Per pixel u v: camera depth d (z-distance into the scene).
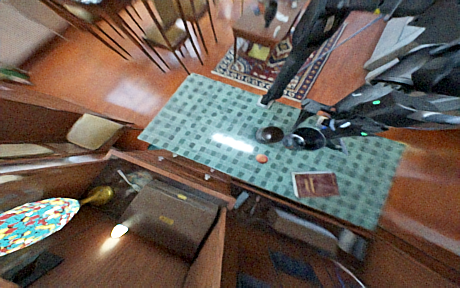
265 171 0.534
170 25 0.870
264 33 0.996
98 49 1.495
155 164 0.550
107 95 1.368
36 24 1.290
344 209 0.504
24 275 0.252
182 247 0.382
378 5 0.129
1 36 1.175
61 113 0.800
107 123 0.830
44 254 0.294
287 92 1.375
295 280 0.476
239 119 0.583
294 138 0.298
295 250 0.646
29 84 1.366
